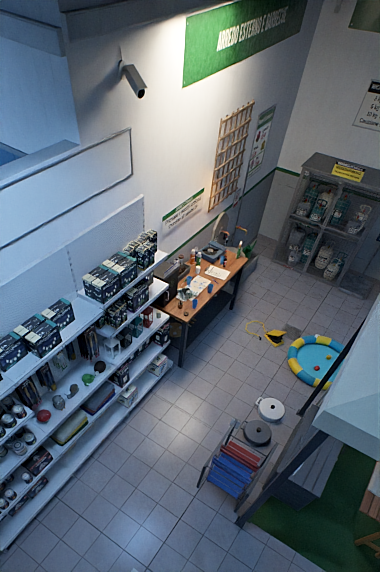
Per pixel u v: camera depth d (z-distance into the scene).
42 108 2.280
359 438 1.568
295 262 5.916
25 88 2.255
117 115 2.429
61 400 3.027
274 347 4.930
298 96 4.808
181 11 2.425
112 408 4.052
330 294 5.667
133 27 2.219
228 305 5.397
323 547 3.411
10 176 2.010
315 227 5.316
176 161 3.253
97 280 2.708
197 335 4.595
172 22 2.454
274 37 3.621
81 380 3.325
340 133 4.812
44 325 2.462
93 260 2.853
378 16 3.994
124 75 2.300
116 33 2.142
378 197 5.049
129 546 3.346
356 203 4.769
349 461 3.957
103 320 3.114
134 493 3.646
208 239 4.745
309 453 1.966
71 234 2.617
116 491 3.649
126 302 3.203
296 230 5.781
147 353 4.063
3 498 2.945
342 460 3.961
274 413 4.180
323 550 3.395
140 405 4.273
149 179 3.055
